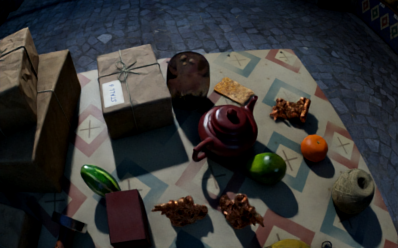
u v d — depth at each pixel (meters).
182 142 0.457
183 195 0.396
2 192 0.352
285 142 0.472
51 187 0.353
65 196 0.372
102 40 1.970
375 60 2.157
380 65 2.110
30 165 0.296
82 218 0.353
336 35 2.343
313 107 0.535
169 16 2.249
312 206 0.393
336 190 0.373
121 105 0.404
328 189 0.413
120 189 0.374
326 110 0.533
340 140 0.483
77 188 0.384
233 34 2.105
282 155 0.453
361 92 1.793
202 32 2.092
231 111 0.393
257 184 0.415
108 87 0.427
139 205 0.327
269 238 0.358
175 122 0.484
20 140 0.305
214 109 0.439
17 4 2.536
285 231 0.365
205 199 0.394
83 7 2.400
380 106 1.721
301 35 2.223
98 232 0.343
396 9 2.203
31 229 0.299
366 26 2.675
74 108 0.478
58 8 2.431
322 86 1.781
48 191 0.363
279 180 0.384
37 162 0.301
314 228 0.368
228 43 2.013
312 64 1.947
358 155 0.462
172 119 0.471
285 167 0.381
